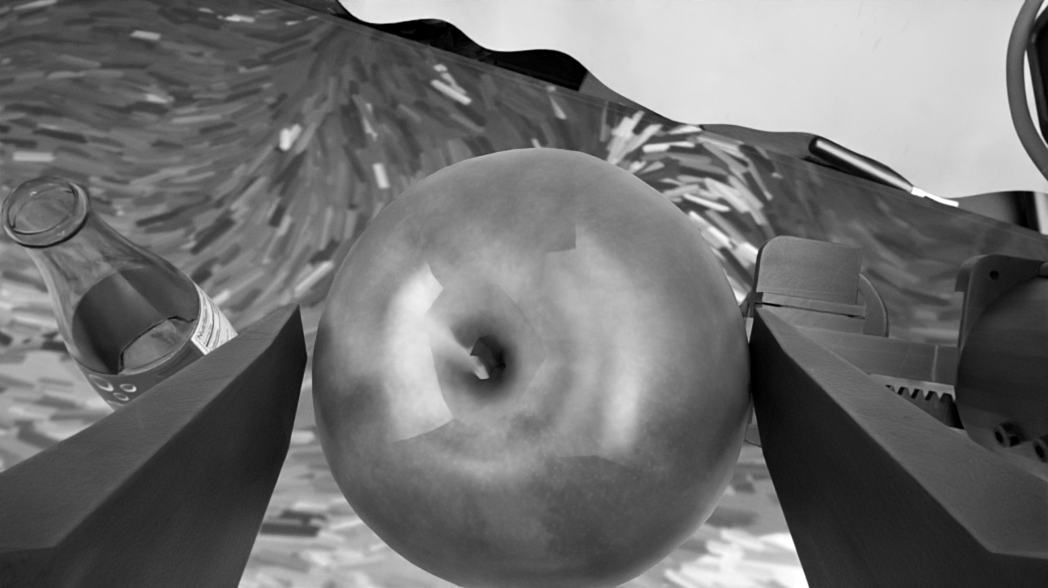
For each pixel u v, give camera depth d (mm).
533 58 1393
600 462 102
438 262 112
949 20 463
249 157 540
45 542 72
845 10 483
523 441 104
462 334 114
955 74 483
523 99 577
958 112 496
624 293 104
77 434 89
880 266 515
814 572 106
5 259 493
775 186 545
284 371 117
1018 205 847
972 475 84
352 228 514
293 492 427
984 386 203
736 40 510
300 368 125
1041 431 182
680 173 548
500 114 568
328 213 519
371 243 119
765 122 564
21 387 451
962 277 220
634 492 104
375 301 114
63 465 83
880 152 554
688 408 106
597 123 568
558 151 122
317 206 522
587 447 102
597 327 103
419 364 111
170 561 90
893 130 536
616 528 106
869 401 98
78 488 80
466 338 115
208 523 98
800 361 108
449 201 115
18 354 461
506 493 104
